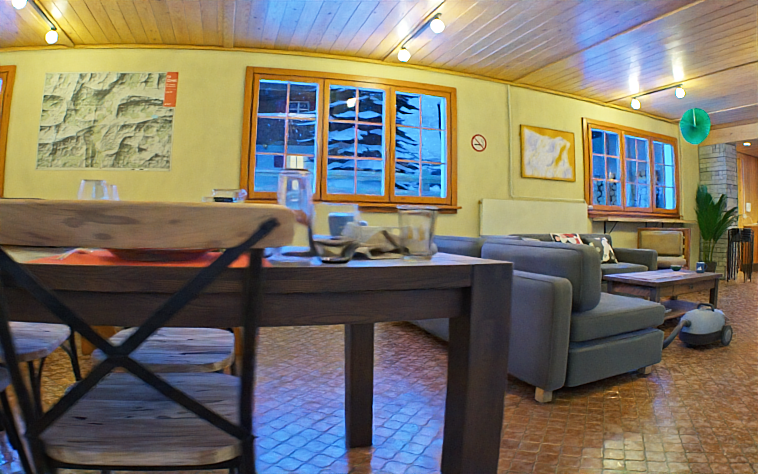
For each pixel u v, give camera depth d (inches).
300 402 78.04
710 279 129.58
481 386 31.00
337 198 171.60
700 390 71.62
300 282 27.03
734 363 83.42
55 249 32.74
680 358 93.21
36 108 136.16
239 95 161.23
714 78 157.31
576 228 205.49
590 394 77.97
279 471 53.04
